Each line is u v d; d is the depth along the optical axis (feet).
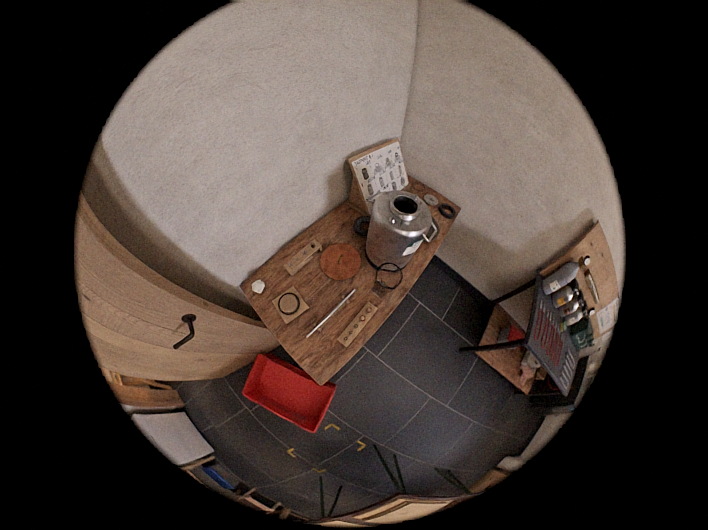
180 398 2.122
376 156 2.611
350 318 2.125
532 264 2.346
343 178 2.764
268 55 0.636
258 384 3.186
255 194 1.695
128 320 0.414
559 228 1.430
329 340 1.972
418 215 1.736
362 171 2.521
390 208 1.757
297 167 1.913
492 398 2.626
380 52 1.189
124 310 0.371
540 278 2.042
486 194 2.579
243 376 3.273
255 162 1.436
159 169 0.640
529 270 2.475
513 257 2.753
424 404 2.998
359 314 2.116
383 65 1.423
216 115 0.789
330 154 2.170
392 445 2.333
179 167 0.808
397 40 1.052
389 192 1.909
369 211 2.889
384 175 2.875
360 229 2.678
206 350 1.603
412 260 2.566
